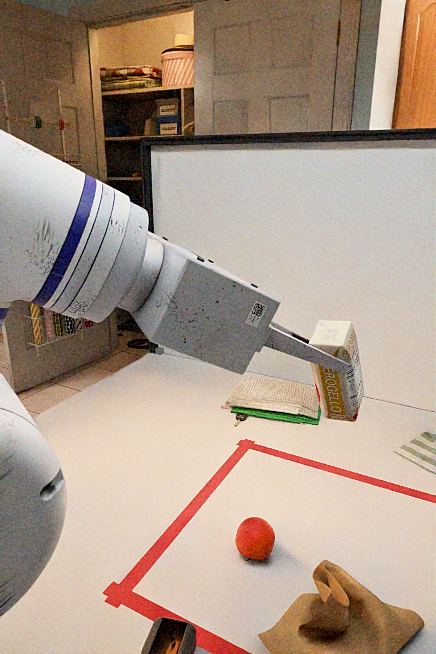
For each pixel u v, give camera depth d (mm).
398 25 2273
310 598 575
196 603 594
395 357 1069
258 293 336
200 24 2363
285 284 1147
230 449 918
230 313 333
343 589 563
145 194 1249
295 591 611
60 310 328
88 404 1090
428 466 866
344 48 2060
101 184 324
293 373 1206
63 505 188
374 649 524
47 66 2538
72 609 585
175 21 3259
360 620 552
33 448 173
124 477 834
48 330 2763
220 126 2463
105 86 3244
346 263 1062
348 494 793
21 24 2371
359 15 1993
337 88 2120
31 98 2487
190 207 1213
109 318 3307
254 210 1132
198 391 1155
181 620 537
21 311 2668
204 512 750
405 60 2371
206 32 2359
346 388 461
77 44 2660
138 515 743
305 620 558
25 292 309
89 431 979
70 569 643
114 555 667
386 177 973
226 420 1023
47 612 581
